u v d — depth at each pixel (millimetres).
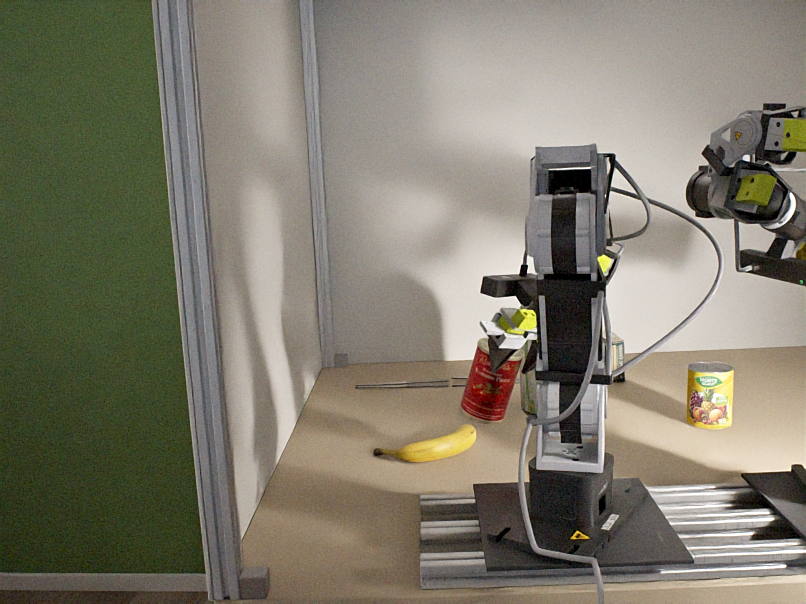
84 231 2395
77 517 2570
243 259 1102
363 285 1866
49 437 2524
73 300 2437
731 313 1857
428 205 1829
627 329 1870
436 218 1834
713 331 1866
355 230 1844
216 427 844
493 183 1817
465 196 1824
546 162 830
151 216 2375
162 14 770
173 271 2401
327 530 1042
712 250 1832
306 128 1772
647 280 1848
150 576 2579
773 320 1858
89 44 2294
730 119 1778
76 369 2477
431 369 1819
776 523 948
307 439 1393
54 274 2425
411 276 1860
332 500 1135
